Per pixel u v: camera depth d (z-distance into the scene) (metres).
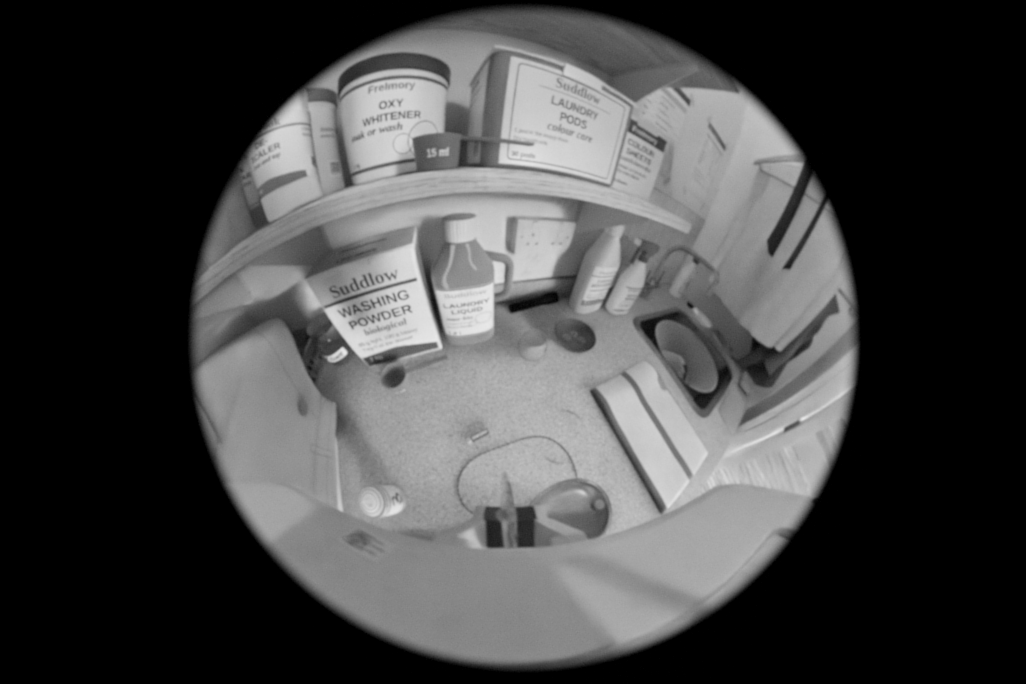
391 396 0.321
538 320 0.508
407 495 0.212
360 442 0.246
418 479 0.235
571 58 0.102
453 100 0.146
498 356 0.420
